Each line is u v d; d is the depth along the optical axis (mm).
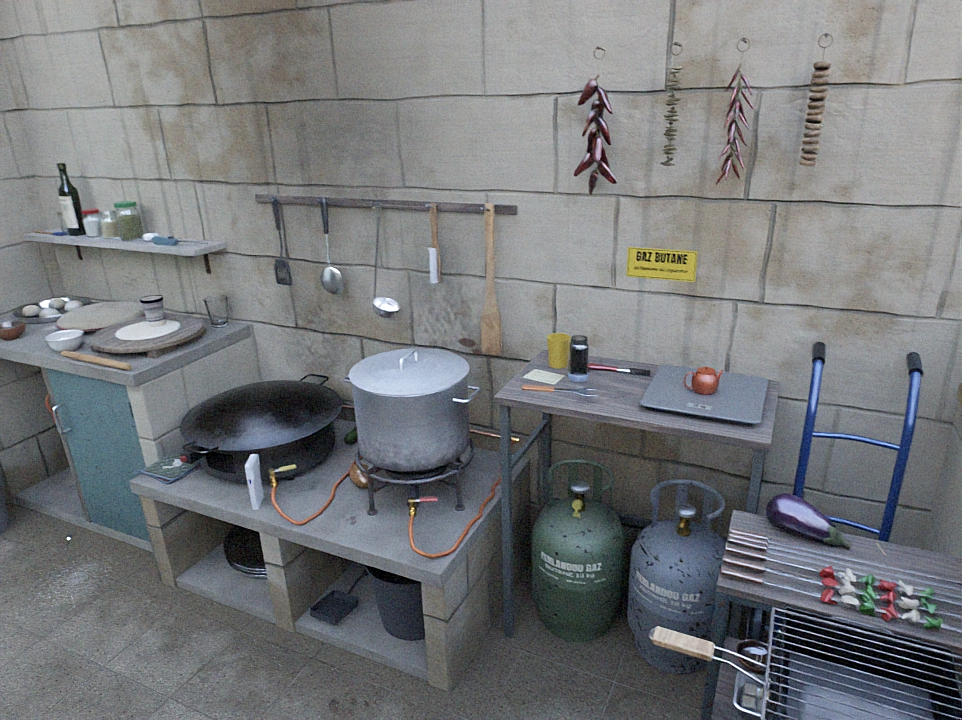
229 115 2464
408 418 1972
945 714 1027
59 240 2887
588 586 2090
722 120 1774
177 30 2432
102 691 2089
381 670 2129
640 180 1918
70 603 2460
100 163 2844
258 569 2454
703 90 1769
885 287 1747
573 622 2146
